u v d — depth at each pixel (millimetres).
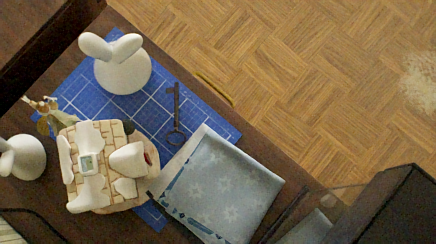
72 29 986
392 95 1628
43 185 860
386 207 388
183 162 859
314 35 1660
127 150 758
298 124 1610
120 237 846
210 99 887
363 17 1672
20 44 880
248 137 876
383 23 1669
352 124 1612
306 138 1603
